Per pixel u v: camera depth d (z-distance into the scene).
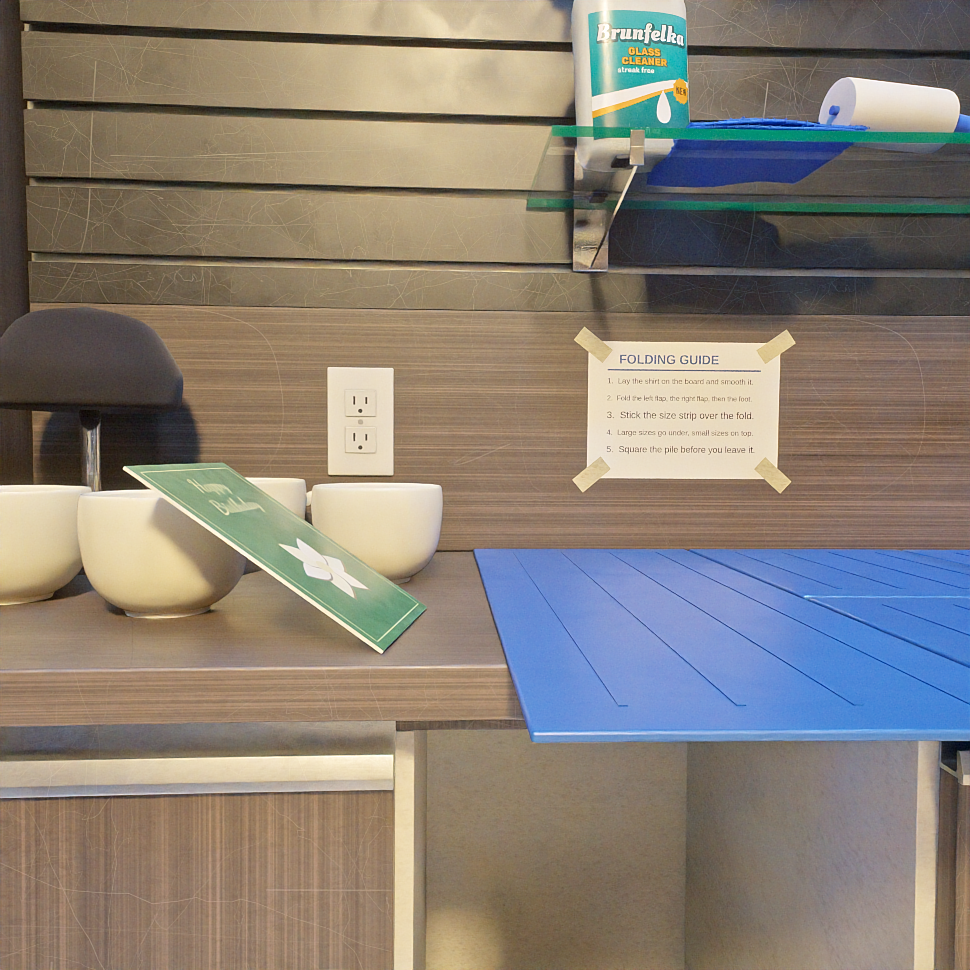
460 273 0.893
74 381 0.697
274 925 0.456
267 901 0.455
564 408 0.906
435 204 0.889
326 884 0.456
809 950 0.634
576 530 0.913
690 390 0.911
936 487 0.931
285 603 0.601
